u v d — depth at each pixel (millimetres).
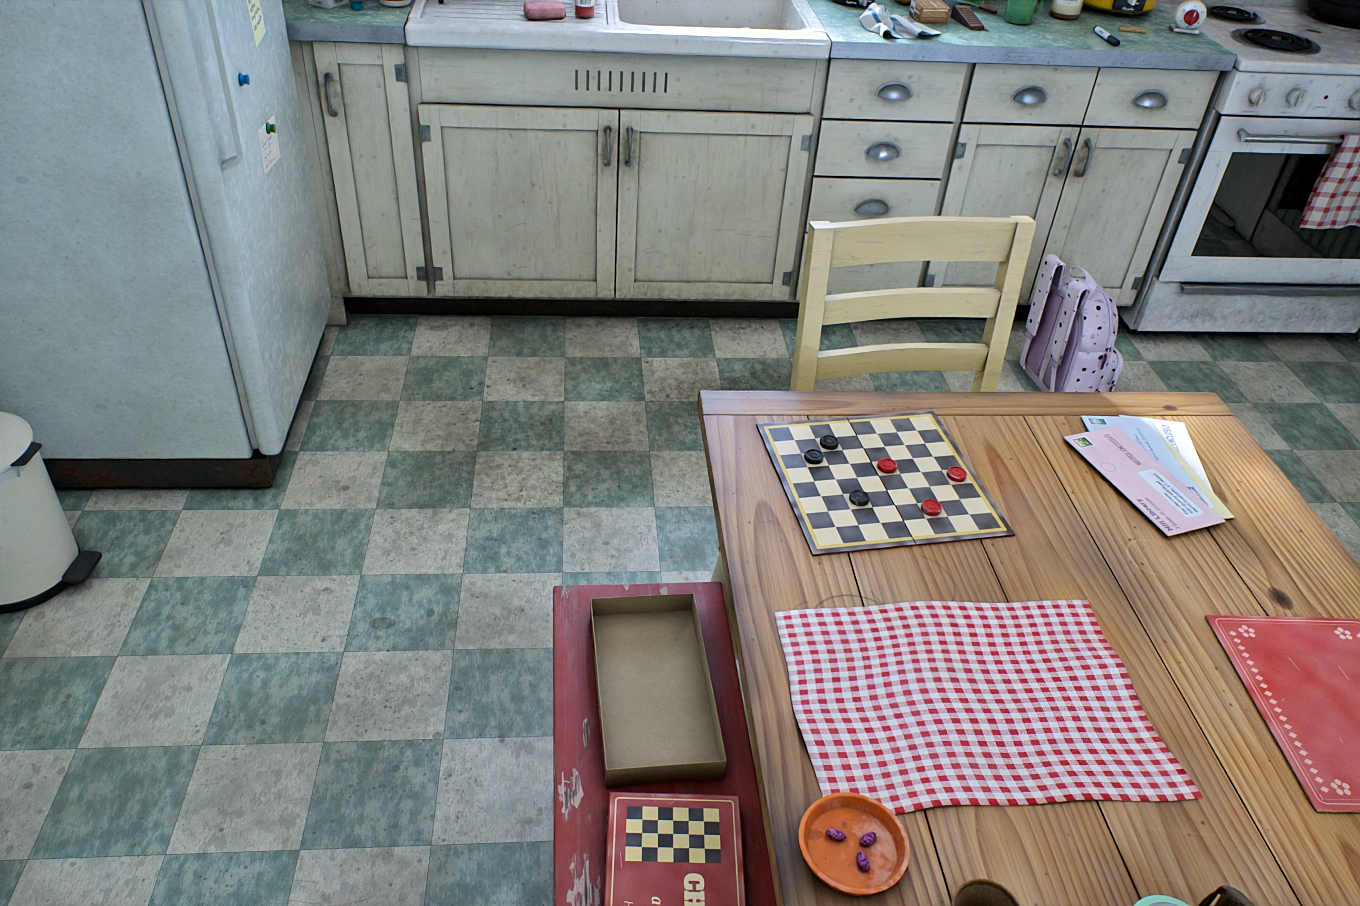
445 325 3245
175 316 2271
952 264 3217
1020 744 1194
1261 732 1229
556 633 1686
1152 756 1192
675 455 2796
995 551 1452
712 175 2980
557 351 3164
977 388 2014
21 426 2153
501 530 2529
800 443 1616
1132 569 1438
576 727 1545
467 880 1823
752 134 2913
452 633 2264
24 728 2017
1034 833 1107
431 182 2924
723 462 1575
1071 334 2943
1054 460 1624
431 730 2064
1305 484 2848
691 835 1378
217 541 2446
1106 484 1584
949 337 3355
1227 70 2859
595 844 1398
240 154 2087
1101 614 1367
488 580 2395
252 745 2015
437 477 2671
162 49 1939
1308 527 1530
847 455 1599
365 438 2781
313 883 1804
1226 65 2850
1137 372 3252
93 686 2103
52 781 1930
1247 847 1108
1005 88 2876
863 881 1047
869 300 1869
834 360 1916
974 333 3383
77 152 2034
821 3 3013
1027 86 2876
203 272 2213
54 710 2053
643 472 2733
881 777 1150
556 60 2760
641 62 2779
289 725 2055
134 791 1923
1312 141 2911
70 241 2147
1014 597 1383
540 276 3140
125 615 2253
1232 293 3250
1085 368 2958
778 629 1313
